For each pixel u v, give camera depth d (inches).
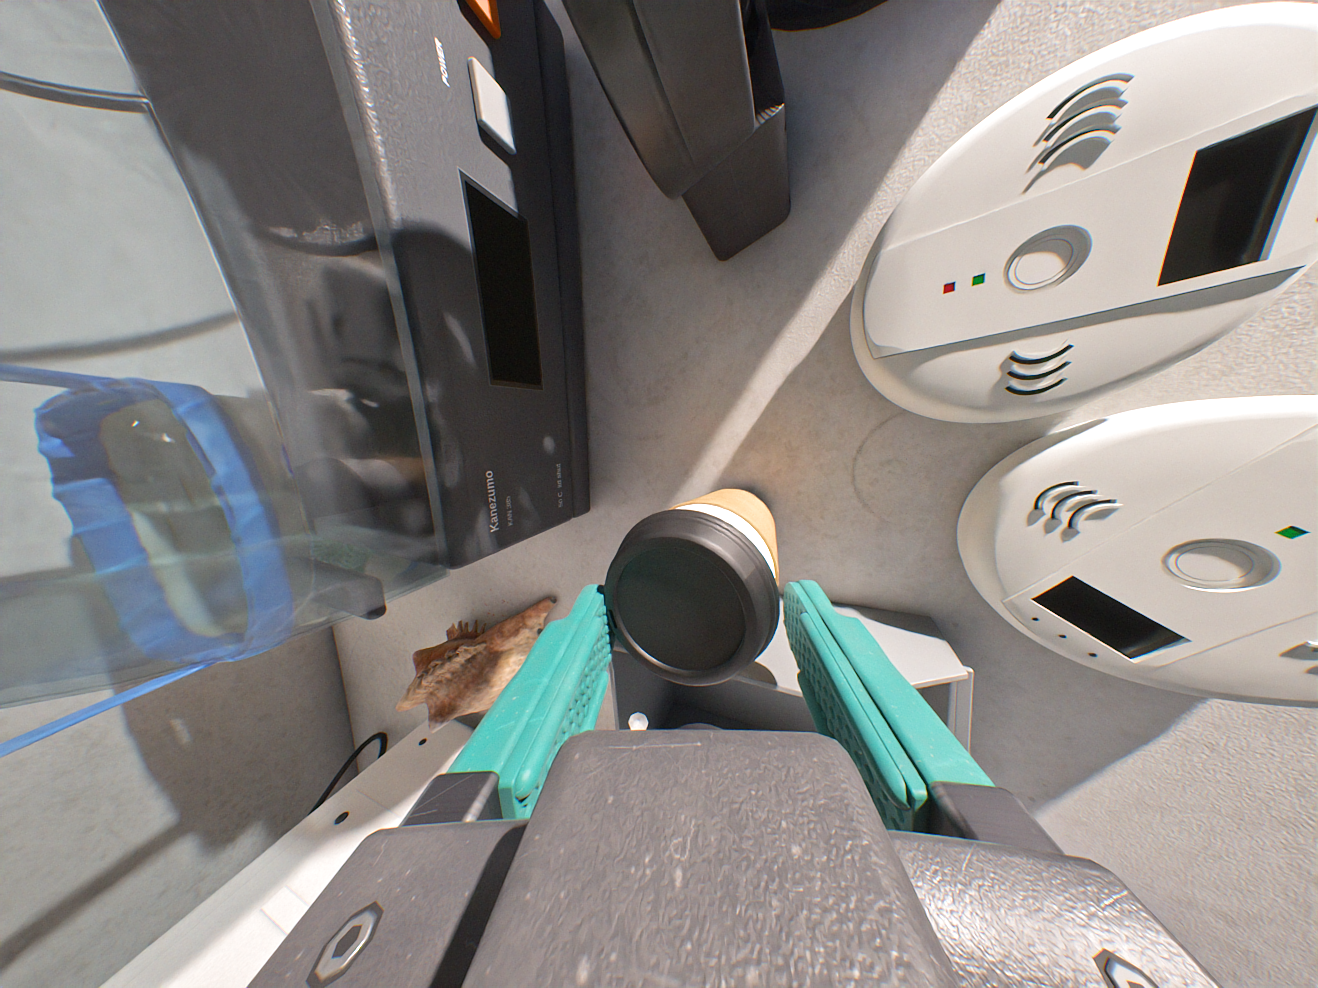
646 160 3.57
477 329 5.84
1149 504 4.85
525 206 6.53
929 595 6.94
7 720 12.16
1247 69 4.10
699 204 5.19
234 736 15.78
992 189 4.75
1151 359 4.61
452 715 10.81
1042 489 5.19
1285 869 6.14
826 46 5.89
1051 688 6.57
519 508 7.10
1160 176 4.31
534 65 6.55
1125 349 4.64
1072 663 6.37
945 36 5.42
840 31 5.80
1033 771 7.00
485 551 6.48
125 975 9.14
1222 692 5.10
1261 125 4.10
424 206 5.01
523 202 6.48
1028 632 5.73
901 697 2.89
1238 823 6.18
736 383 7.47
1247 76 4.10
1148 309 4.51
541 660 3.51
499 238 6.07
